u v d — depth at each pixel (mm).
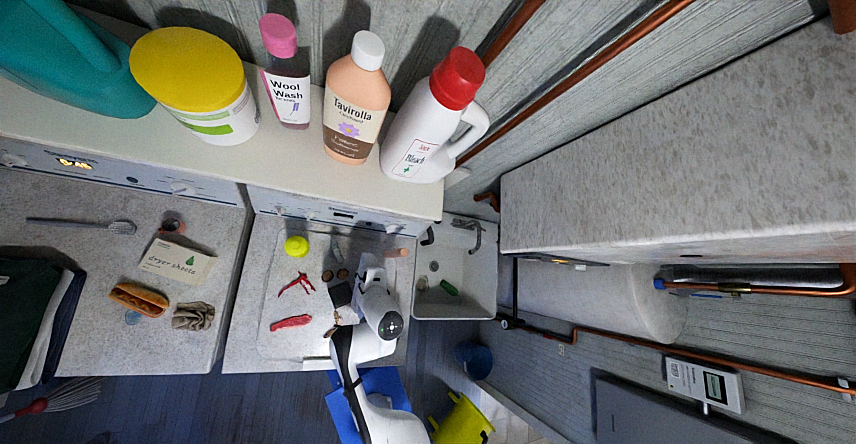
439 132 293
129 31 317
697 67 313
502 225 683
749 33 261
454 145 408
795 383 665
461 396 1831
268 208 770
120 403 1146
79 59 230
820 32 229
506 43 280
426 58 355
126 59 258
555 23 283
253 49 359
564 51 318
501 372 1826
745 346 772
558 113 441
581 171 479
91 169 576
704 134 310
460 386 1997
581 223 462
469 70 235
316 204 766
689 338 909
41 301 503
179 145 323
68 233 598
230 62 273
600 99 394
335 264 887
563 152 527
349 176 424
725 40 273
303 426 1478
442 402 1904
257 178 361
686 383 851
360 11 293
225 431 1309
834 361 613
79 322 579
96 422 1094
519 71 360
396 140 347
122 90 263
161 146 314
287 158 384
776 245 288
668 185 340
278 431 1417
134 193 674
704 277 709
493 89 402
